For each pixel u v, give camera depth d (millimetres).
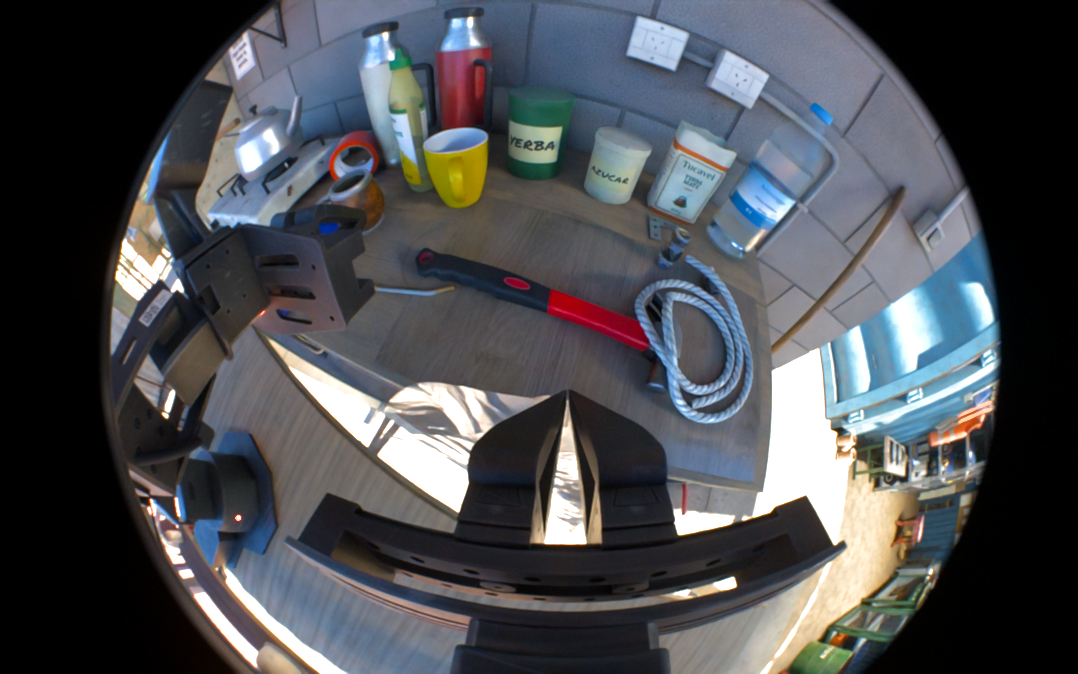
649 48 211
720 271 381
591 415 100
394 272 307
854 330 1166
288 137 241
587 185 397
